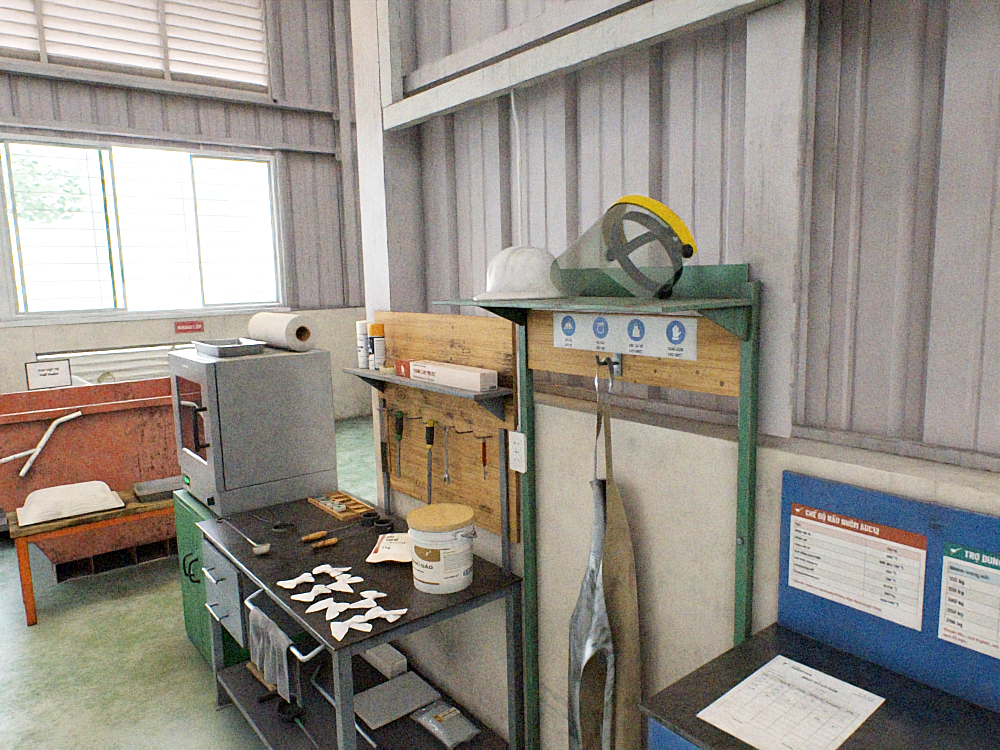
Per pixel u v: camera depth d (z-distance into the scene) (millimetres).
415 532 2228
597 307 1470
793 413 1659
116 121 7294
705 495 1724
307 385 3250
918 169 1454
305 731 2544
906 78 1428
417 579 2260
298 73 8435
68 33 6891
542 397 2278
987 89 1322
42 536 3782
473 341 2379
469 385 2236
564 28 1951
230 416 3043
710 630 1756
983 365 1376
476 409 2408
